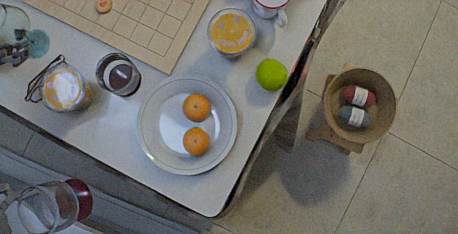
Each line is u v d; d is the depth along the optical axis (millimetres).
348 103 1559
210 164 1032
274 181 1783
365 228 1772
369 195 1781
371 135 1496
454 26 1829
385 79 1476
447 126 1801
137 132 1034
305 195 1780
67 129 1071
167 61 1071
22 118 1132
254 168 1786
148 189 1102
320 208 1777
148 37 1075
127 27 1076
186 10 1079
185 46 1082
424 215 1776
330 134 1555
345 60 1816
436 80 1813
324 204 1778
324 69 1813
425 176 1787
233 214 1774
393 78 1812
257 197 1778
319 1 1095
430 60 1819
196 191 1063
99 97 1077
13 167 1632
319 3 1095
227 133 1046
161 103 1065
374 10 1831
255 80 1081
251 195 1779
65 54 1083
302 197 1779
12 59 845
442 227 1773
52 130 1071
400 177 1786
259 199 1778
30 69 1080
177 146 1062
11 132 1790
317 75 1811
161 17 1078
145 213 1636
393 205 1779
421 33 1826
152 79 1080
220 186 1064
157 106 1061
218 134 1063
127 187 1778
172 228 1621
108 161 1067
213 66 1083
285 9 1093
